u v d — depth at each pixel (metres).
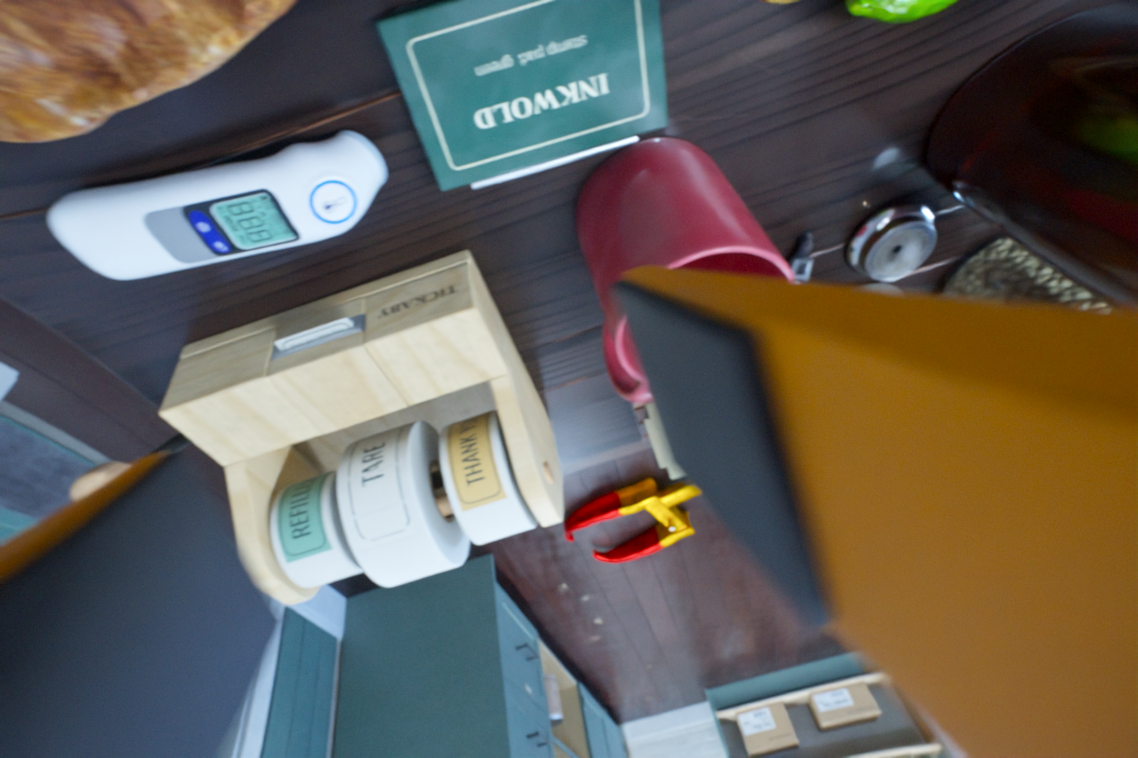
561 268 0.356
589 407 0.447
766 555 0.050
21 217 0.292
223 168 0.263
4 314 1.350
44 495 1.541
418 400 0.339
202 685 0.057
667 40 0.278
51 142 0.272
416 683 2.142
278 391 0.319
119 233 0.267
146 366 0.357
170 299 0.329
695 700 4.174
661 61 0.266
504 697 2.031
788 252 0.375
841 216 0.363
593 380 0.428
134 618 0.052
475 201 0.317
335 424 0.342
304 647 2.105
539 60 0.258
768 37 0.285
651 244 0.257
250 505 0.346
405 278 0.333
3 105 0.171
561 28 0.251
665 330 0.053
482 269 0.347
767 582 2.997
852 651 3.960
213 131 0.274
